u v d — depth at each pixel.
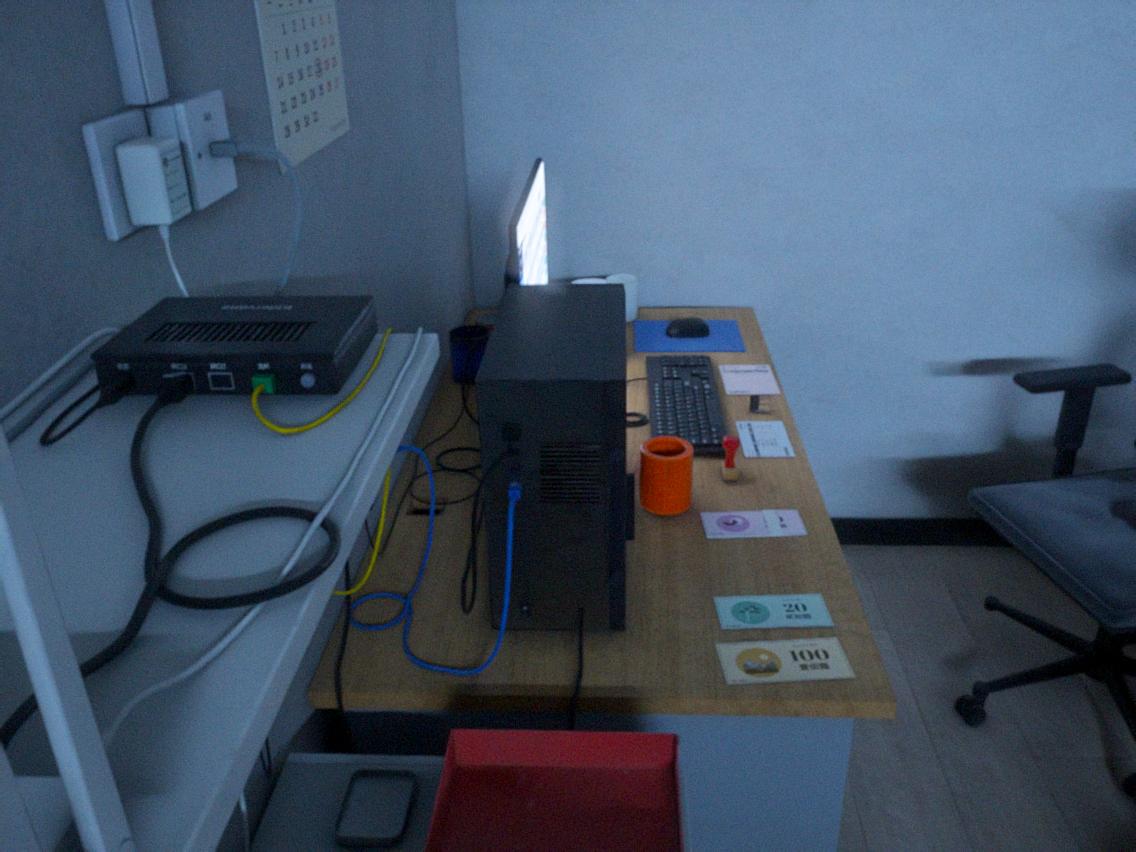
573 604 1.236
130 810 0.312
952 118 2.290
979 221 2.389
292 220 1.136
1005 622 2.461
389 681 1.191
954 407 2.604
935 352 2.540
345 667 1.217
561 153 2.374
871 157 2.338
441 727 1.218
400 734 1.227
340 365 0.597
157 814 0.310
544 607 1.240
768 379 1.994
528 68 2.294
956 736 2.112
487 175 2.407
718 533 1.468
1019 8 2.182
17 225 0.619
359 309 0.652
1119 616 1.769
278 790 1.039
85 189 0.698
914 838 1.874
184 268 0.856
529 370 1.129
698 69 2.274
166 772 0.326
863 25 2.214
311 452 0.535
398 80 1.673
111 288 0.733
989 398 2.587
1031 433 2.624
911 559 2.723
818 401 2.618
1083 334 2.498
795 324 2.529
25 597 0.228
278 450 0.539
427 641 1.259
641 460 1.510
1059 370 2.195
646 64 2.276
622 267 2.489
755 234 2.433
